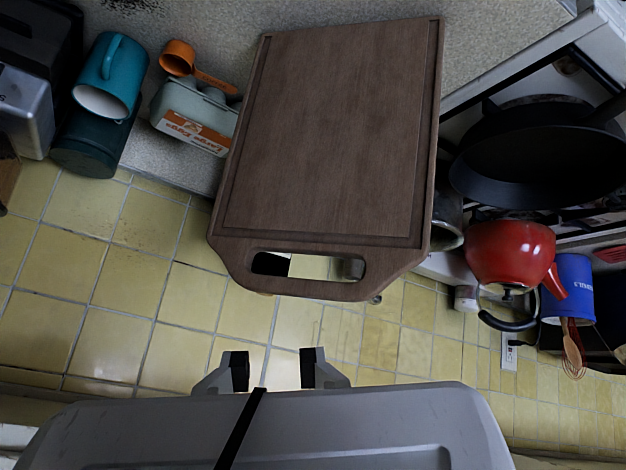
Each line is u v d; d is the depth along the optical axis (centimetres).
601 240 95.3
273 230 41.7
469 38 48.9
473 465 15.6
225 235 43.1
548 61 50.9
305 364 23.2
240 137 47.7
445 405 18.6
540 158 65.8
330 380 21.9
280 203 42.5
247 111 49.0
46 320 64.4
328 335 90.1
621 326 102.1
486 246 90.0
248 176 45.0
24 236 65.3
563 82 55.2
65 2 53.7
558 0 42.4
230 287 81.2
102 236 71.4
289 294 38.8
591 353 109.9
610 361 109.7
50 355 63.6
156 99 63.4
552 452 119.7
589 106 53.6
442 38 45.1
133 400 19.4
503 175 72.3
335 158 42.8
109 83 54.5
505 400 114.2
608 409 140.1
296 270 89.6
